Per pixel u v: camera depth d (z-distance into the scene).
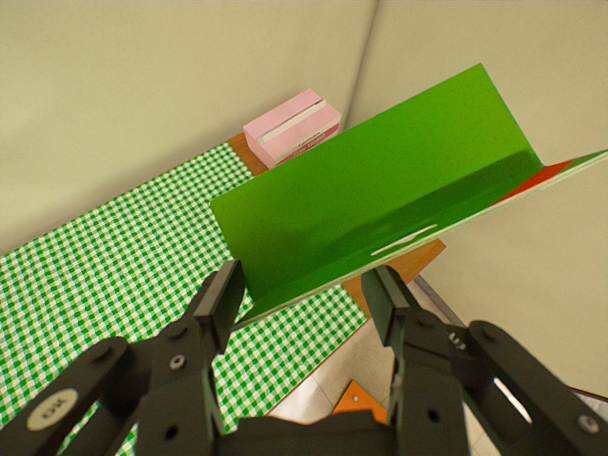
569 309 0.590
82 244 0.428
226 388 0.363
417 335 0.064
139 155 0.460
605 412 1.040
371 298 0.099
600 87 0.343
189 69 0.395
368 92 0.720
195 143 0.525
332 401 0.980
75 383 0.051
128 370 0.059
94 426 0.059
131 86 0.360
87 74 0.316
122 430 0.059
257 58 0.459
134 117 0.399
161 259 0.429
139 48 0.330
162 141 0.469
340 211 0.115
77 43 0.287
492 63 0.433
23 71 0.275
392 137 0.113
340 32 0.539
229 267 0.097
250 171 0.513
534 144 0.452
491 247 0.680
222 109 0.500
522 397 0.051
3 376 0.345
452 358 0.065
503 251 0.654
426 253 0.477
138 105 0.388
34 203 0.402
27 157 0.345
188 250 0.439
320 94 0.671
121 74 0.340
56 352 0.361
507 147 0.108
